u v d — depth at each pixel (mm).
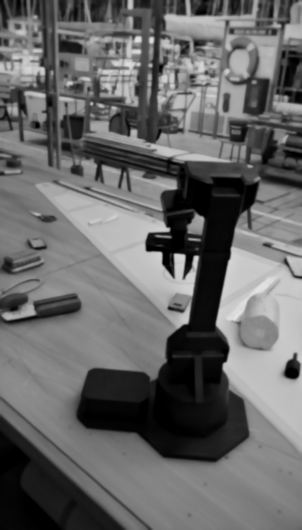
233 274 1362
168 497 662
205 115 9782
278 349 1020
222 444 747
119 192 2085
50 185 2119
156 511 641
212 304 689
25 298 1065
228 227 615
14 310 1063
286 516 646
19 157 2606
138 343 1009
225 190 600
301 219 4472
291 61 6967
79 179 2250
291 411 841
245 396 871
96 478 684
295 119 5538
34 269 1312
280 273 1389
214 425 761
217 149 7642
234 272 1376
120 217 1769
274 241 1635
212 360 751
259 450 752
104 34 13279
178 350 733
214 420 755
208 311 696
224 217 605
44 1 4052
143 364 942
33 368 908
